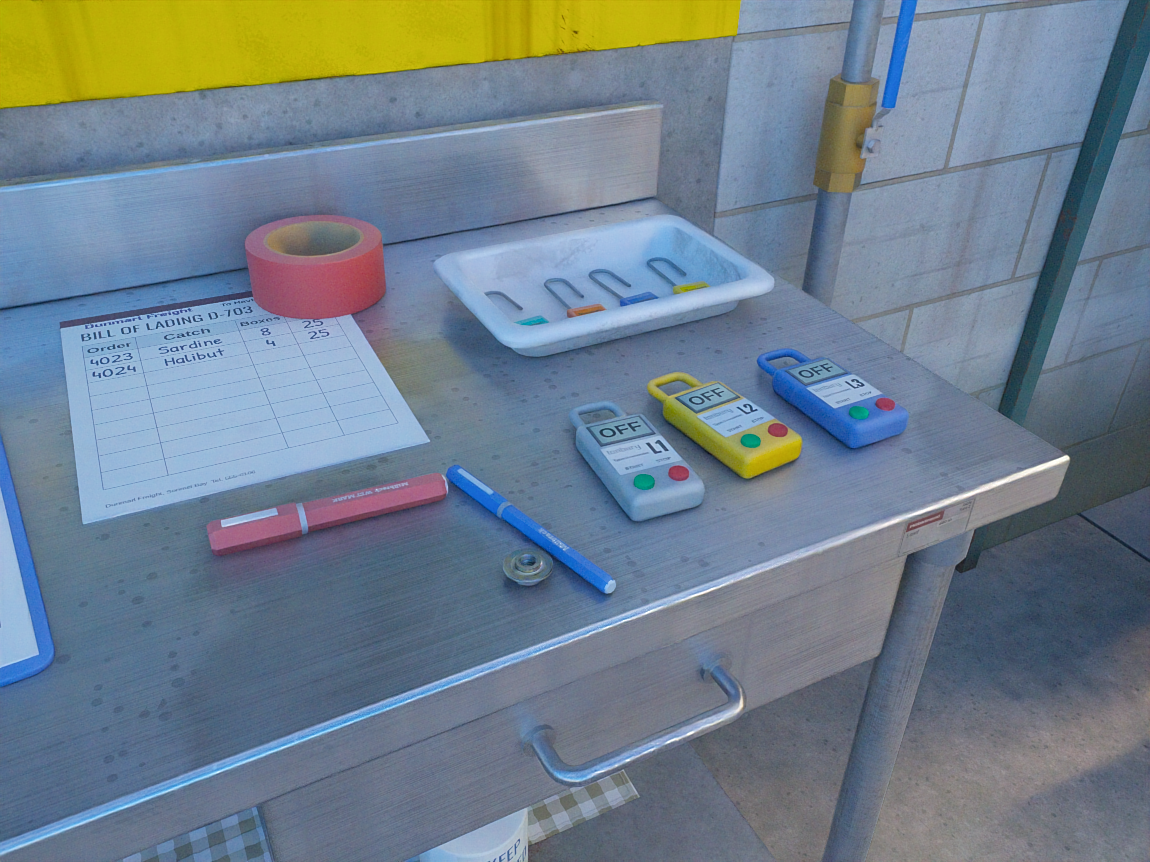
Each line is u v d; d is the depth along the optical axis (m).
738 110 1.145
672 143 1.126
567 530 0.599
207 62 0.856
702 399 0.687
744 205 1.221
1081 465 1.956
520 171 0.973
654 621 0.551
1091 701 1.642
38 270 0.816
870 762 0.864
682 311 0.786
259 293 0.820
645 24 1.029
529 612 0.540
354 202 0.911
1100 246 1.611
